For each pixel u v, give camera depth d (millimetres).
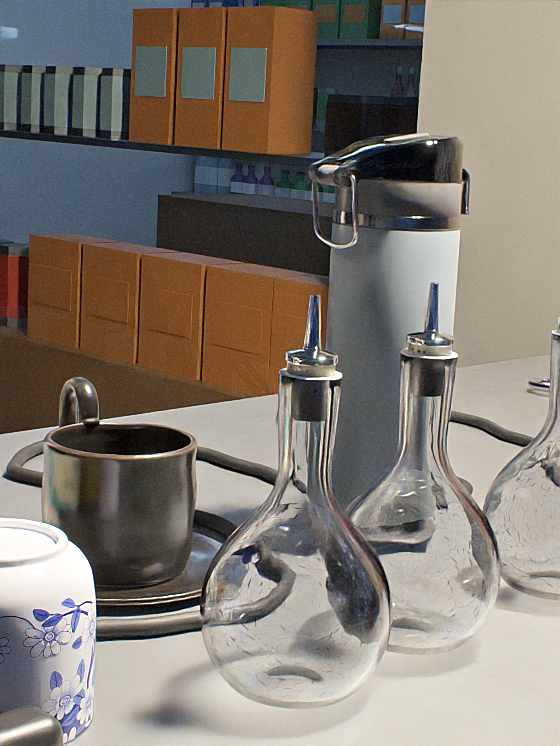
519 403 1350
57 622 573
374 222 834
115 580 762
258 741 601
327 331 877
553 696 665
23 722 526
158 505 759
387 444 856
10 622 562
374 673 680
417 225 832
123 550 757
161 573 772
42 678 572
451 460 1111
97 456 748
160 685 653
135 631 705
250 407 1266
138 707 628
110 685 650
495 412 1303
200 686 654
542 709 650
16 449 1071
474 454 1135
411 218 831
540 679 684
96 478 750
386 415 852
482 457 1127
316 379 616
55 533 608
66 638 578
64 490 759
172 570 778
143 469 751
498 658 708
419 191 829
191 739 599
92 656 601
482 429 1228
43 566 577
